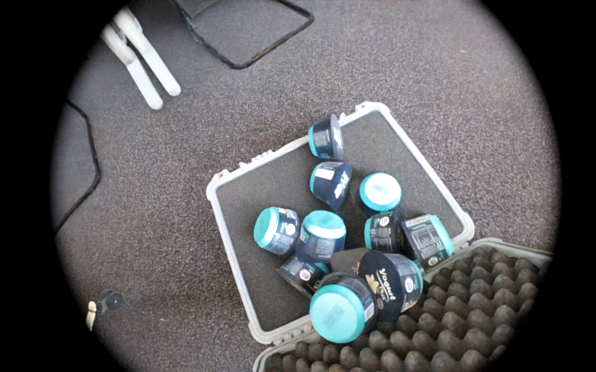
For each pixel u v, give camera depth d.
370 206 0.453
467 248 0.421
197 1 1.095
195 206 0.744
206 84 0.948
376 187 0.453
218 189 0.577
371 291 0.337
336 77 0.848
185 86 0.968
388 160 0.534
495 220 0.585
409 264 0.322
